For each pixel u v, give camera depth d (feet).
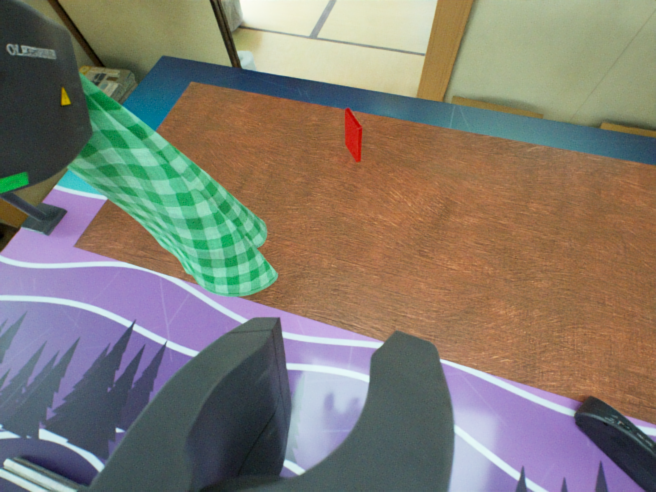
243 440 0.389
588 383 1.557
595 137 2.218
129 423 1.584
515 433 1.485
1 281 1.962
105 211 2.150
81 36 5.436
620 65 3.346
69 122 0.591
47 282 1.944
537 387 1.561
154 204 0.954
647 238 1.870
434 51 3.768
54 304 1.879
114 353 1.737
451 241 1.925
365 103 2.475
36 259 2.018
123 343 1.759
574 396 1.536
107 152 0.808
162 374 1.677
